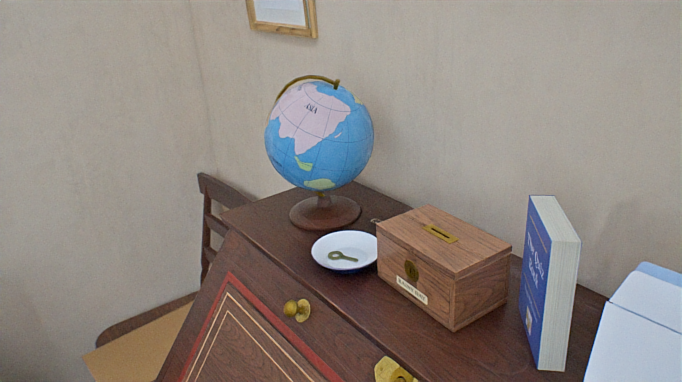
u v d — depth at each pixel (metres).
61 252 1.500
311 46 1.082
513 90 0.716
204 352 0.855
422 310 0.649
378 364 0.615
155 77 1.527
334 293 0.689
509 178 0.763
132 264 1.645
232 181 1.657
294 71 1.165
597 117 0.633
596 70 0.619
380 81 0.935
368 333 0.616
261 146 1.413
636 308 0.455
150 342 1.538
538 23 0.661
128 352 1.504
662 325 0.455
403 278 0.667
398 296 0.677
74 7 1.352
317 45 1.064
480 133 0.783
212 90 1.577
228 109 1.521
